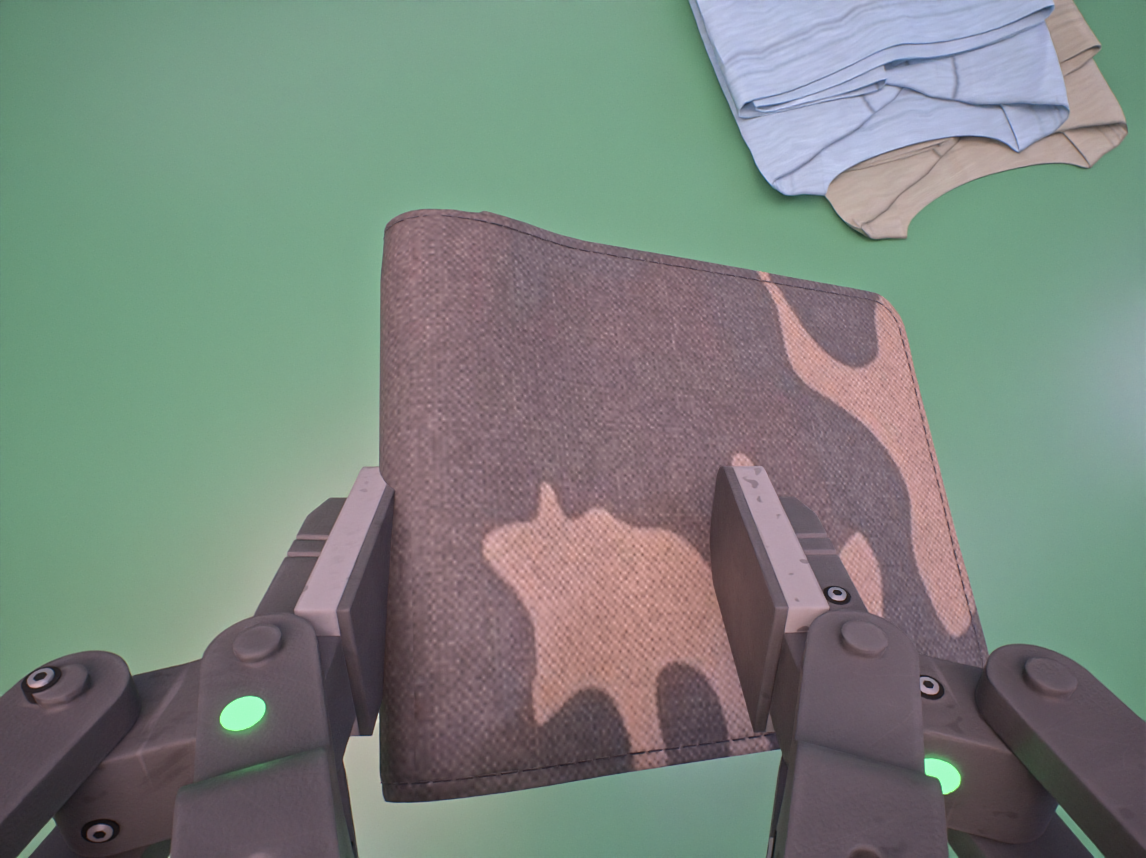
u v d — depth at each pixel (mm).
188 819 57
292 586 97
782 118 282
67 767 68
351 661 91
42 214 283
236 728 70
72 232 282
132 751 74
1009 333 281
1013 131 290
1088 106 289
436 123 293
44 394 270
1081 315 283
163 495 264
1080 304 284
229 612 257
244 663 78
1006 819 79
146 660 253
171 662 253
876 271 285
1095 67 294
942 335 281
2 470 264
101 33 299
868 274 285
